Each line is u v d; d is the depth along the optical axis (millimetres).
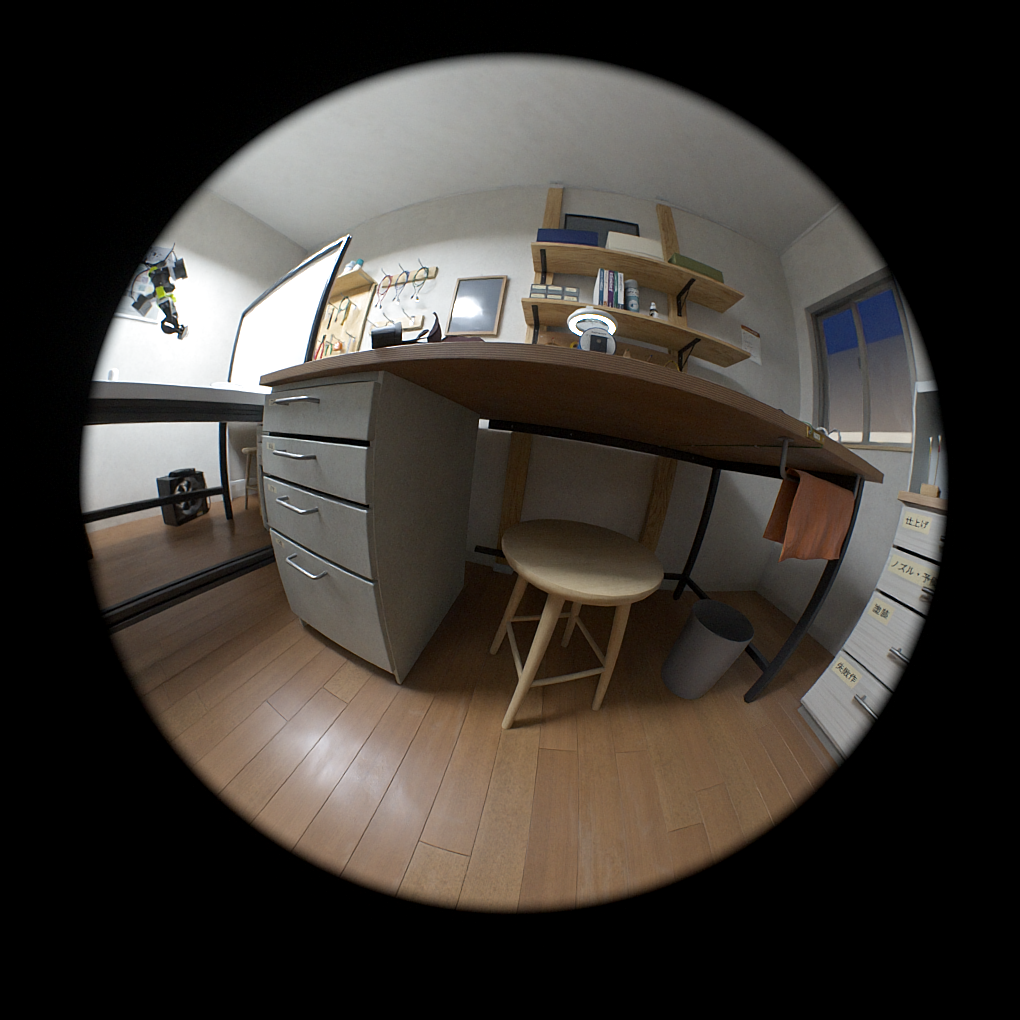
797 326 568
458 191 752
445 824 115
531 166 559
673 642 610
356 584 337
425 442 450
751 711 253
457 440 618
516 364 237
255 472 1250
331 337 985
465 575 981
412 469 419
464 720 348
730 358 638
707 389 195
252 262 595
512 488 979
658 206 588
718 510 873
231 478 1025
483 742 300
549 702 419
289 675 293
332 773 139
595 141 334
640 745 274
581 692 449
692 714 319
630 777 202
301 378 299
